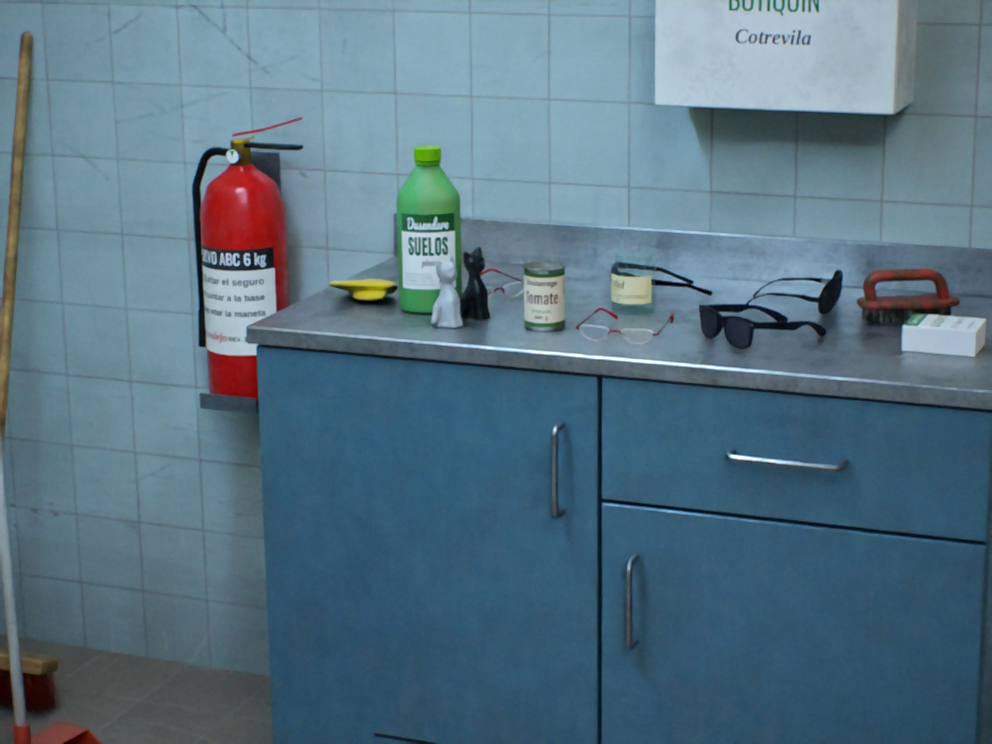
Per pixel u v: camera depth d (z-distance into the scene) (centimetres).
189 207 404.1
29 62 406.9
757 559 313.7
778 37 336.3
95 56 403.7
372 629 342.3
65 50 405.9
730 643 318.8
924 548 303.5
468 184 380.9
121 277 413.9
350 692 346.9
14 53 410.4
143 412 419.8
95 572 434.1
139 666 429.9
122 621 434.6
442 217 337.9
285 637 349.1
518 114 373.9
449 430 327.9
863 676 311.9
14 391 430.5
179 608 428.3
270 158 394.4
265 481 343.0
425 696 341.6
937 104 345.7
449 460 329.2
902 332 314.2
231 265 383.4
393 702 344.2
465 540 331.7
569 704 331.9
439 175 337.9
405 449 331.7
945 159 347.4
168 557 426.2
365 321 338.0
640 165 367.7
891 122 349.3
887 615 308.1
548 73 369.9
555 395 319.6
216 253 384.0
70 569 436.3
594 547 323.4
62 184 413.7
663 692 325.1
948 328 311.7
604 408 317.0
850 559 308.2
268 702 411.6
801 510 309.2
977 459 297.3
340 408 334.3
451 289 331.7
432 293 340.8
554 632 329.7
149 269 411.0
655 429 314.7
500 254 380.3
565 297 352.9
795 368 306.0
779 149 357.6
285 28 387.0
